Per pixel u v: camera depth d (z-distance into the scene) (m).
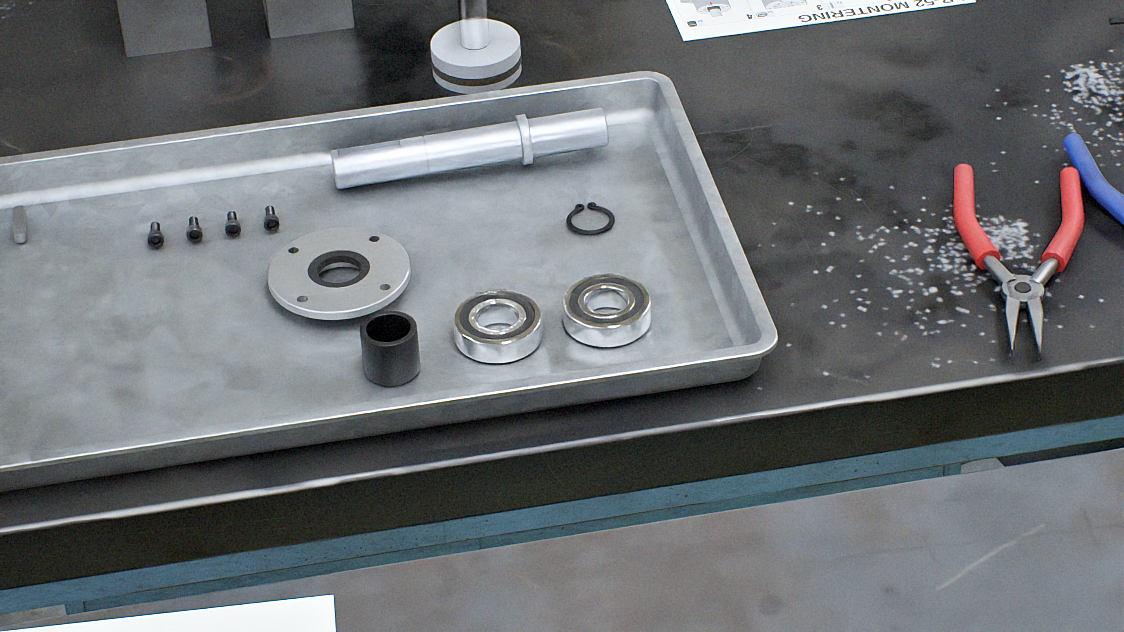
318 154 1.581
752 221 1.518
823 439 1.394
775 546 1.290
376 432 1.365
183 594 1.486
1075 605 1.248
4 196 1.556
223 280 1.486
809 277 1.472
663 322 1.438
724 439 1.380
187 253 1.509
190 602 1.274
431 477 1.356
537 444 1.361
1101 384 1.409
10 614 2.276
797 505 1.315
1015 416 1.411
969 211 1.494
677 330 1.432
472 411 1.368
